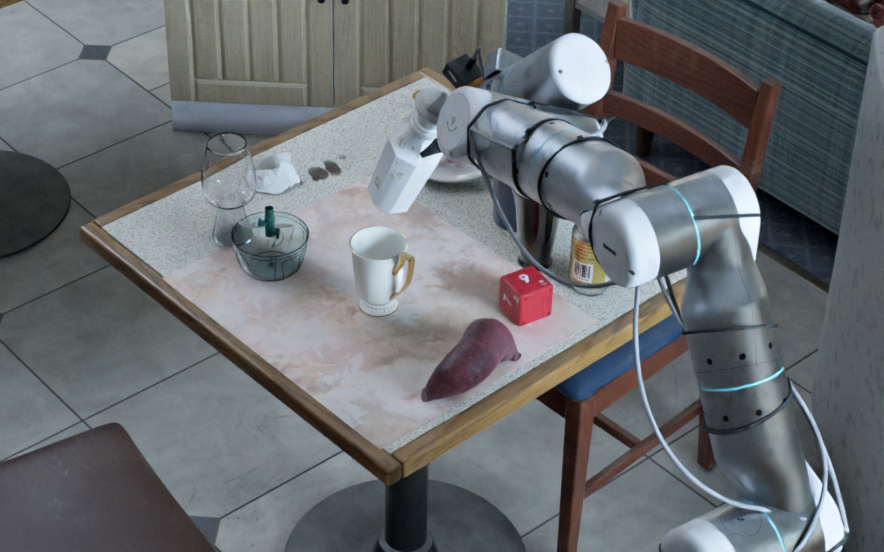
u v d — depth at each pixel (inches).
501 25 171.76
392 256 112.82
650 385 153.69
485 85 103.54
